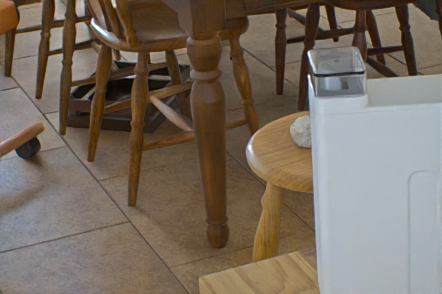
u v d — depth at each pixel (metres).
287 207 3.485
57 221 3.494
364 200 1.316
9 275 3.237
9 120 4.177
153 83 4.324
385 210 1.321
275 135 2.268
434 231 1.336
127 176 3.728
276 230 2.304
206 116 3.130
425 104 1.276
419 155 1.298
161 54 4.660
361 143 1.291
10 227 3.479
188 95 4.274
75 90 4.116
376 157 1.297
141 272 3.208
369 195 1.314
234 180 3.658
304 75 4.030
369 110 1.277
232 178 3.671
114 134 4.016
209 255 3.266
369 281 1.354
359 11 3.647
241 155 3.811
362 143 1.291
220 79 4.392
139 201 3.574
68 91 3.993
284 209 3.473
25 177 3.766
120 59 4.622
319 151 1.296
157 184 3.666
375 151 1.294
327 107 1.274
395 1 3.628
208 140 3.158
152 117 4.017
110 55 3.698
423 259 1.349
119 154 3.874
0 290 3.178
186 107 4.121
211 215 3.255
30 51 4.782
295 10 4.543
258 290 1.420
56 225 3.472
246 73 3.550
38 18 5.140
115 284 3.162
